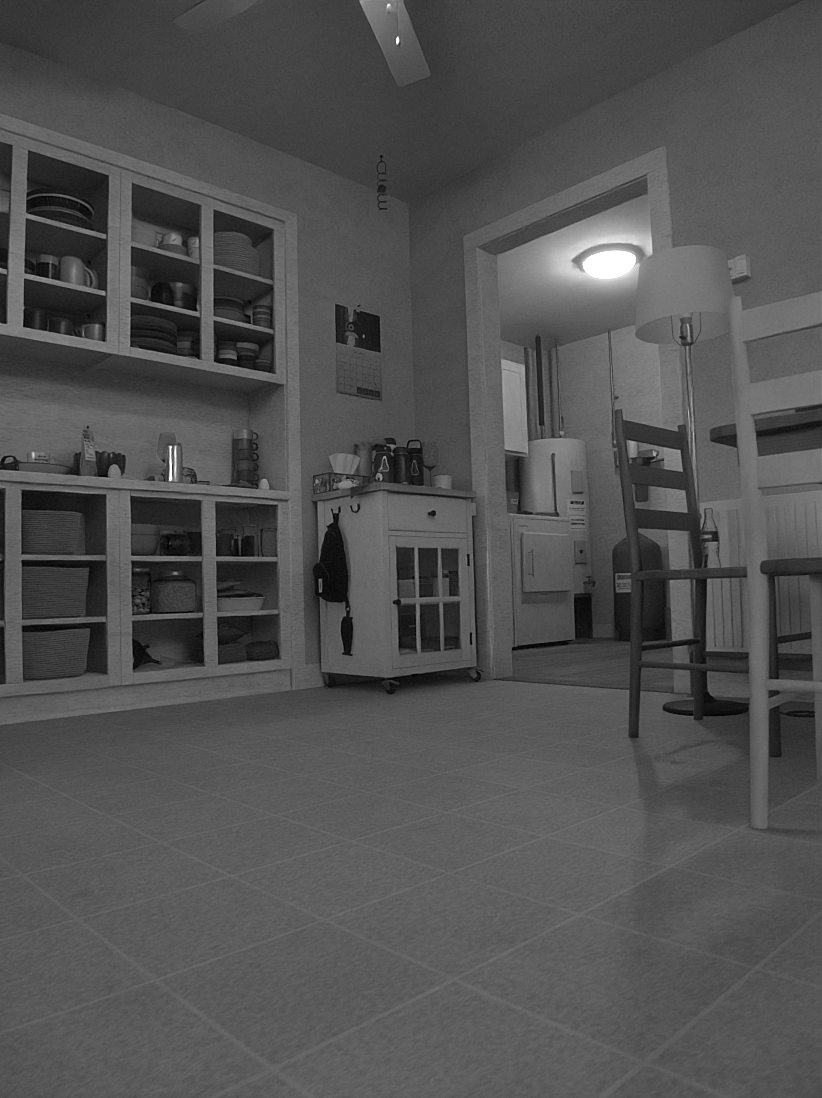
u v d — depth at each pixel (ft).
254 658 11.090
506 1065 2.189
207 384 11.639
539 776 5.684
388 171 12.380
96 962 2.883
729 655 7.533
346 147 11.646
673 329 9.117
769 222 8.968
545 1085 2.088
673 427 9.795
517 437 19.719
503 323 19.843
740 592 8.869
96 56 9.324
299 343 11.740
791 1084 2.023
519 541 17.616
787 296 8.823
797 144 8.720
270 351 11.742
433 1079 2.134
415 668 10.897
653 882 3.552
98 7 8.495
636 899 3.364
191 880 3.750
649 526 7.257
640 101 10.203
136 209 10.943
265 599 11.740
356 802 5.125
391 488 10.683
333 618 11.411
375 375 12.714
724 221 9.370
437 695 10.291
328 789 5.488
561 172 11.139
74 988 2.680
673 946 2.897
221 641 10.801
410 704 9.542
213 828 4.607
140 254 10.310
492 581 12.018
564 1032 2.349
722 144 9.380
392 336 13.051
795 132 8.735
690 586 9.616
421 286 13.220
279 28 9.013
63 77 9.442
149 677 9.842
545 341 21.394
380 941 3.040
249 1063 2.228
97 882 3.730
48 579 9.126
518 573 17.530
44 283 9.282
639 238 15.038
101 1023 2.449
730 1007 2.440
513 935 3.057
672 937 2.974
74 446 10.330
